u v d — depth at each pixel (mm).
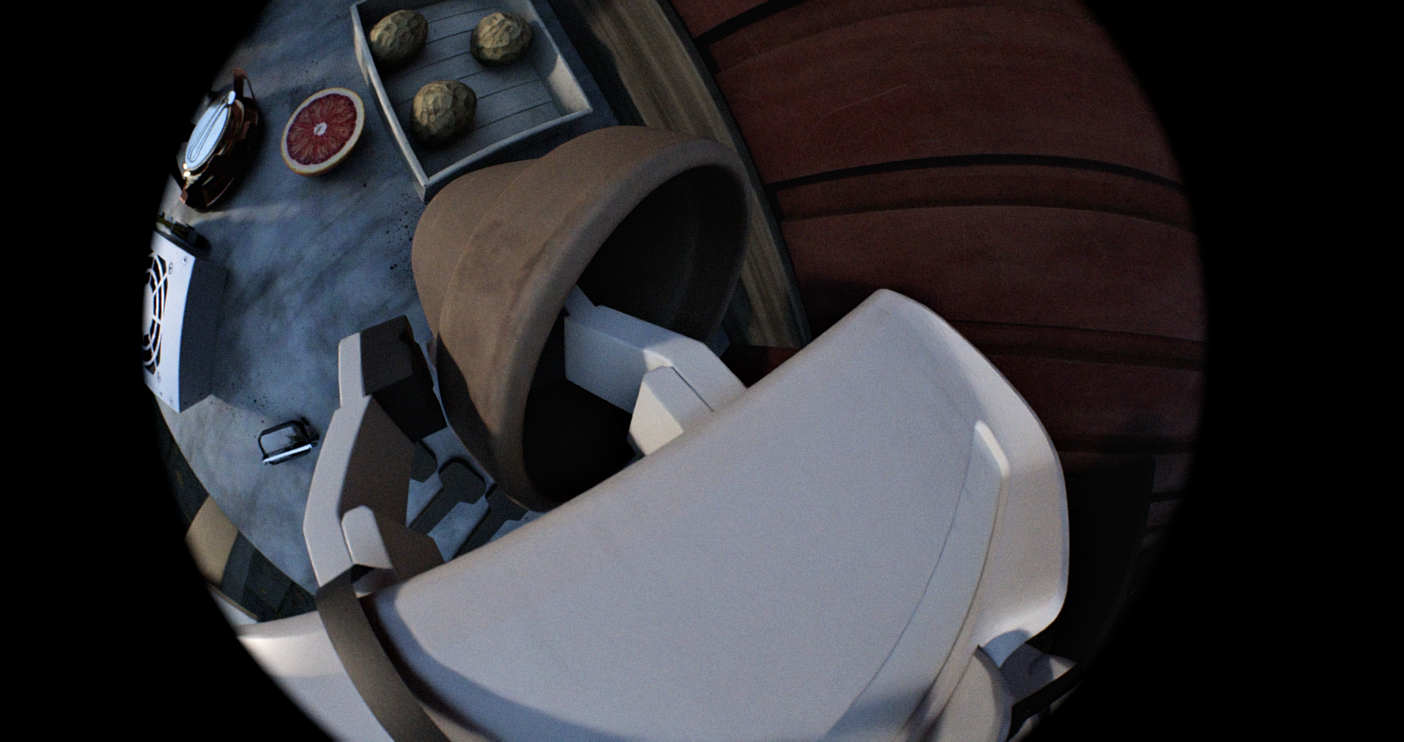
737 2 176
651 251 132
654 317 145
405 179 178
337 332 153
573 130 278
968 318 247
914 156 195
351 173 143
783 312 371
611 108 303
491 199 63
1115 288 98
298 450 115
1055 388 196
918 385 51
